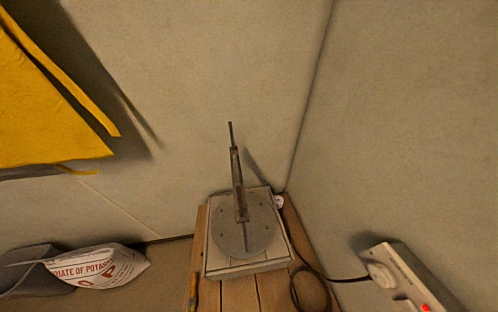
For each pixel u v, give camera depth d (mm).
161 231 1118
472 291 196
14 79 277
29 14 305
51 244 923
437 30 196
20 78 278
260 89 481
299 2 351
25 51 342
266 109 535
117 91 426
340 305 502
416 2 212
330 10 370
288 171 819
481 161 175
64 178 622
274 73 454
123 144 550
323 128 466
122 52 368
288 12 361
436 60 200
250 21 362
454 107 190
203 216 802
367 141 319
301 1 351
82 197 721
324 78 430
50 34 329
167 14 334
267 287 551
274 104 526
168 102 468
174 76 420
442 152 206
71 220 844
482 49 164
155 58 386
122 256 949
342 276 470
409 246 264
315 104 492
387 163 283
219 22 355
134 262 1045
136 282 1054
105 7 313
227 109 513
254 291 544
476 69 169
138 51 371
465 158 186
